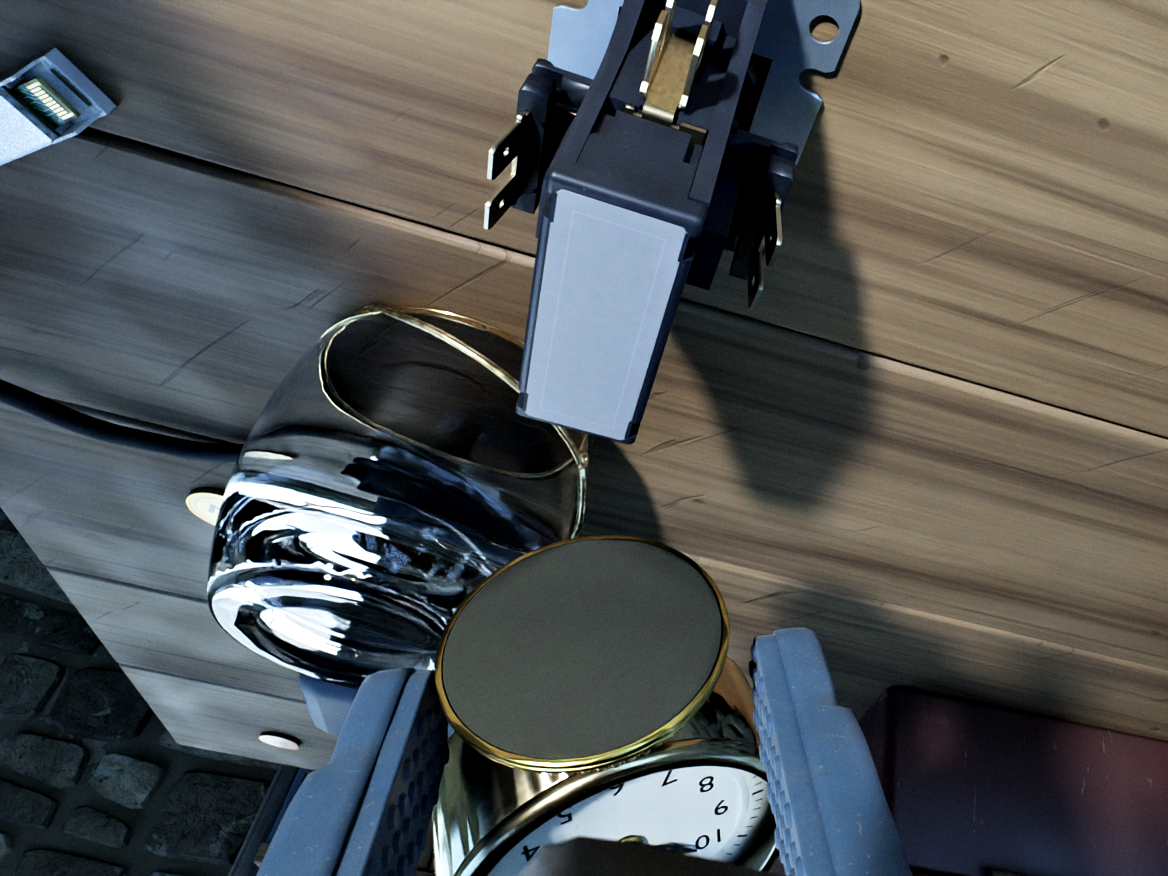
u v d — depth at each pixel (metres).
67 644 1.942
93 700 1.894
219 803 1.849
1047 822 0.343
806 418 0.240
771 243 0.141
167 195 0.203
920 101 0.165
